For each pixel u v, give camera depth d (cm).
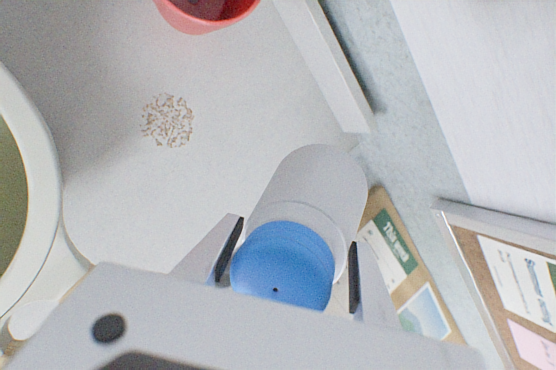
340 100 41.6
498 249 39.3
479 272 46.3
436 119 35.9
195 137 38.6
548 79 24.4
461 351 7.0
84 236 35.9
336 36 39.9
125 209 37.1
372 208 54.9
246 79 39.8
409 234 59.6
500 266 41.2
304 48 40.3
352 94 39.1
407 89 36.4
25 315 35.1
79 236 35.7
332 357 6.5
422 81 34.0
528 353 50.2
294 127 43.4
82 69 33.1
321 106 44.4
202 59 37.4
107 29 33.3
